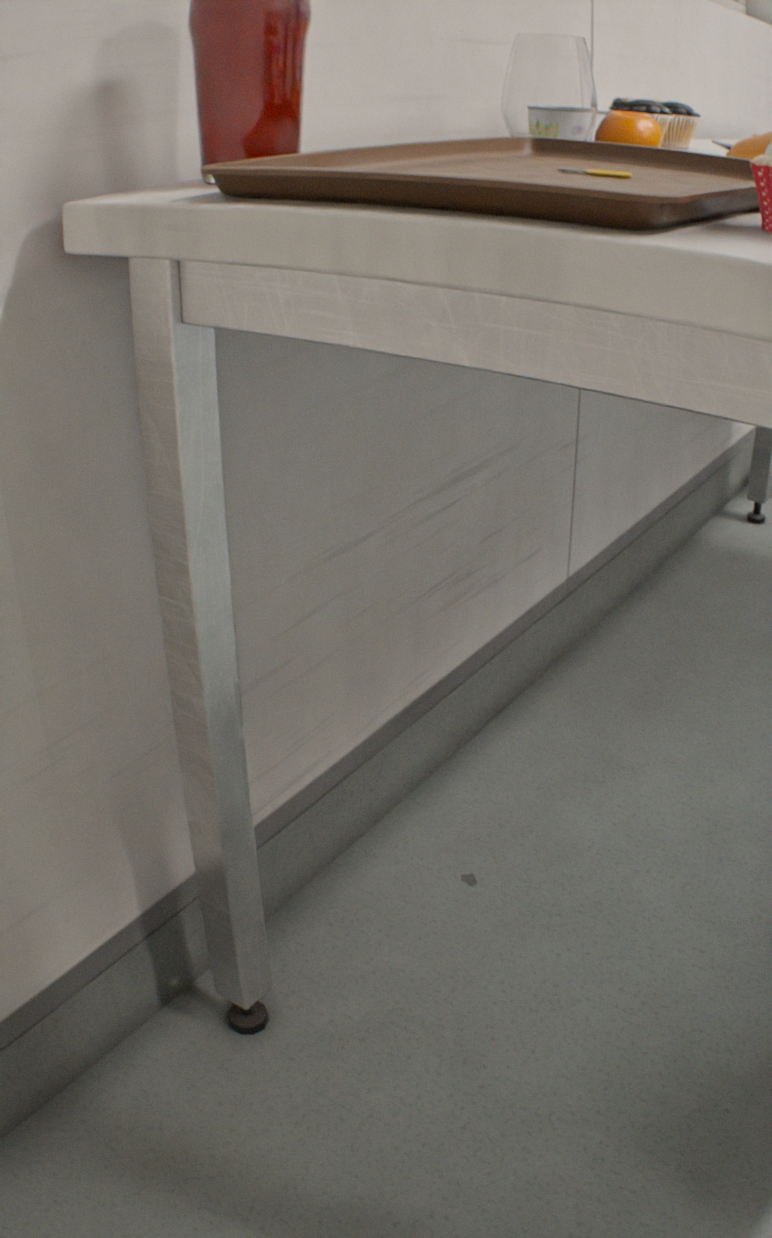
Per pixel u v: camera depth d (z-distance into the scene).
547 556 1.491
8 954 0.822
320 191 0.555
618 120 0.886
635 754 1.410
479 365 0.564
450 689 1.354
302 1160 0.864
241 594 0.962
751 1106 0.903
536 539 1.446
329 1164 0.861
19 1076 0.860
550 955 1.093
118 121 0.688
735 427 2.101
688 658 1.628
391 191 0.531
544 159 0.840
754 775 1.364
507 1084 0.943
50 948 0.864
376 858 1.231
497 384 1.245
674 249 0.441
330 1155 0.870
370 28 0.873
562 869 1.213
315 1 0.804
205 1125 0.894
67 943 0.882
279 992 1.046
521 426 1.323
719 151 1.207
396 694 1.244
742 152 0.902
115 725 0.869
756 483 2.051
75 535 0.778
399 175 0.515
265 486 0.949
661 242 0.449
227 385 0.871
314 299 0.606
